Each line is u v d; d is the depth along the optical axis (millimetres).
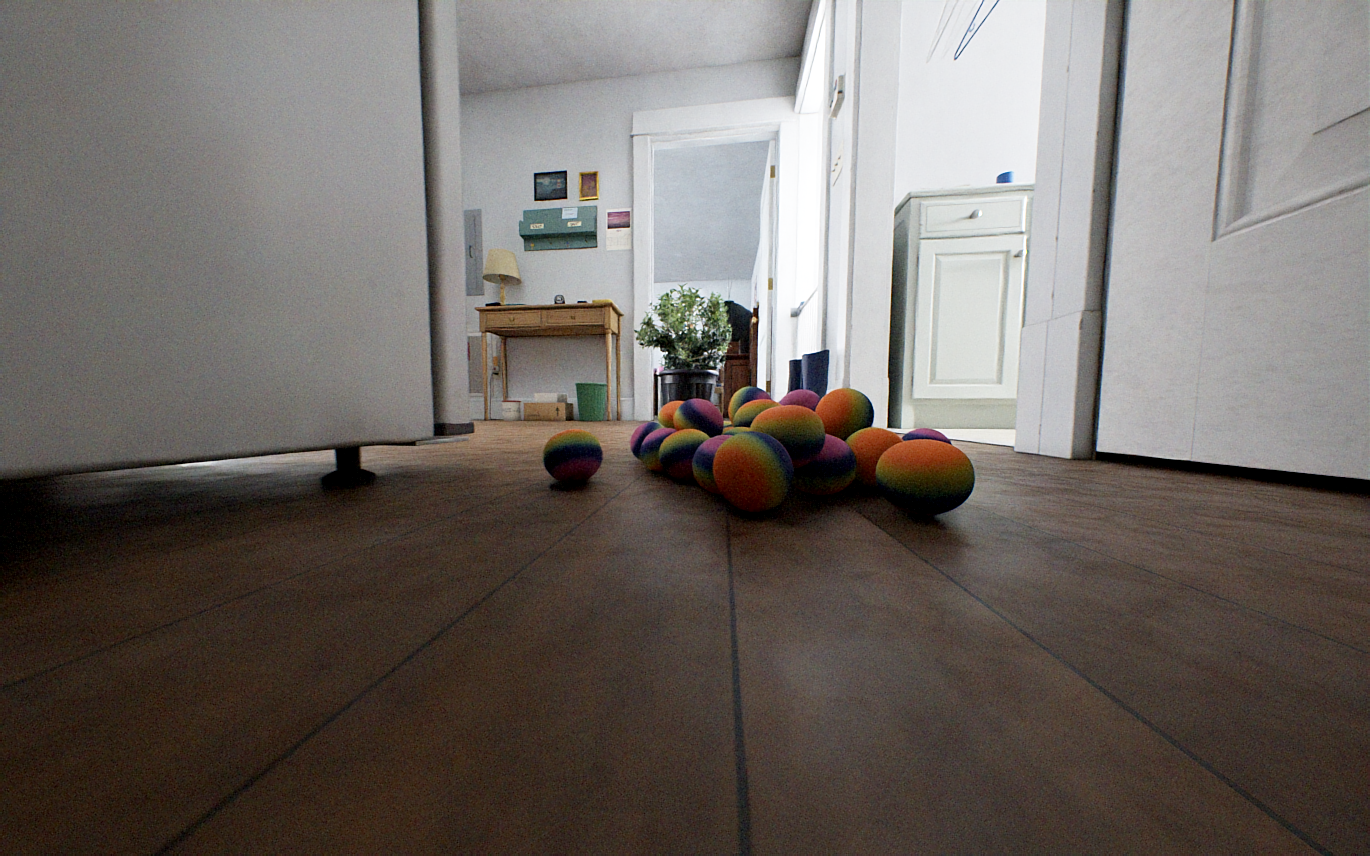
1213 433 419
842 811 65
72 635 116
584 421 2770
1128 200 510
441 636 116
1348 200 330
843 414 348
